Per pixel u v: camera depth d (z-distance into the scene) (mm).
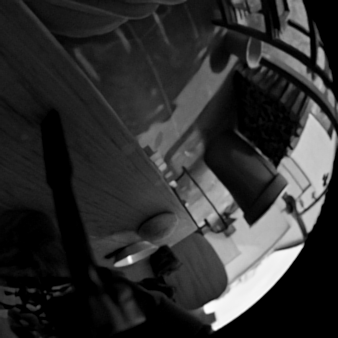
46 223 161
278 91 848
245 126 1532
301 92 665
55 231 163
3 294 213
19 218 151
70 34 684
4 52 90
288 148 937
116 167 166
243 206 1197
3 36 85
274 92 869
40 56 97
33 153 133
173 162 1641
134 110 1165
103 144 146
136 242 338
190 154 1666
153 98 1154
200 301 729
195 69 1117
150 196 221
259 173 1131
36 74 102
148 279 106
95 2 372
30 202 164
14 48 90
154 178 197
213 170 1646
